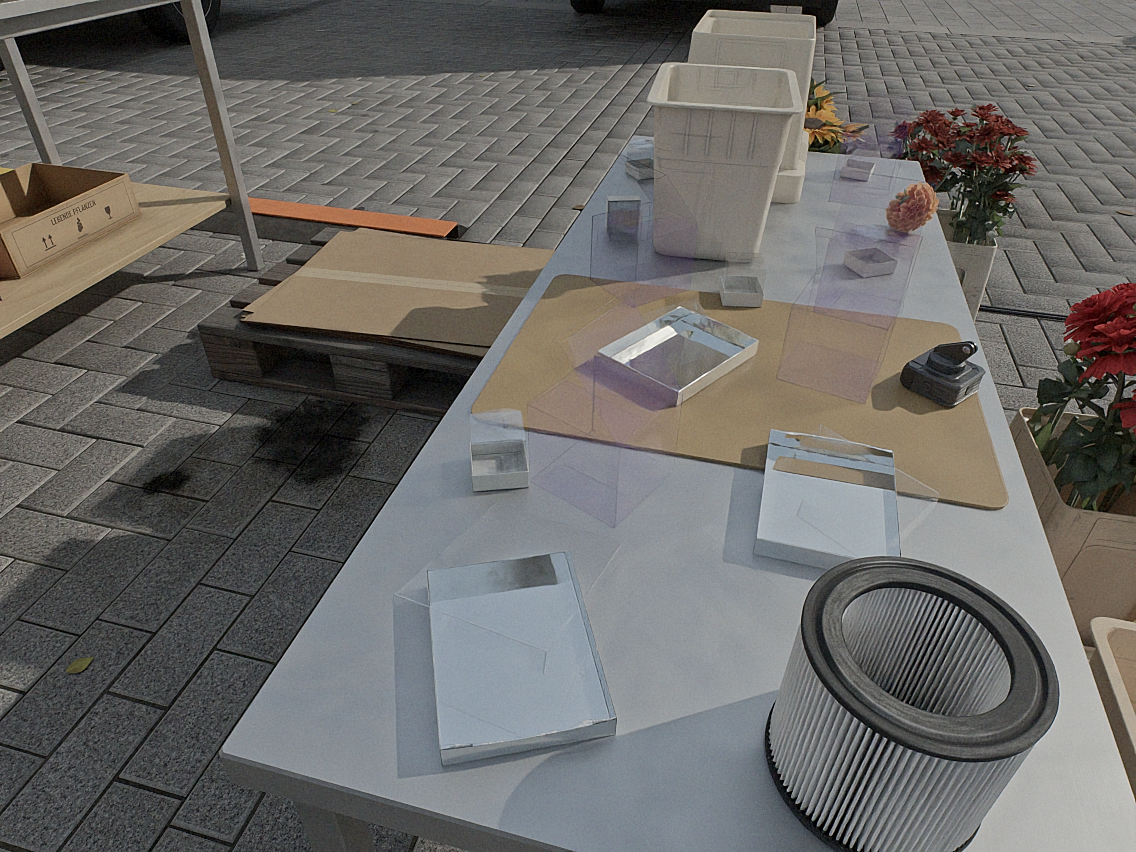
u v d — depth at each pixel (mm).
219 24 5491
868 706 409
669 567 657
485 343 1641
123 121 3509
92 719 1104
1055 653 591
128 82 4095
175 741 1077
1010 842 476
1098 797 500
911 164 1546
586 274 1115
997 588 643
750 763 515
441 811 486
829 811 474
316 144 3288
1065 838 479
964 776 398
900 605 493
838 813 454
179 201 2129
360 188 2864
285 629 1235
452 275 1903
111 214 1943
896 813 428
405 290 1834
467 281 1878
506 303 1789
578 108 3818
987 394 879
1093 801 498
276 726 532
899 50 5127
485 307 1771
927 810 420
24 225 1717
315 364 1831
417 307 1766
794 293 1076
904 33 5641
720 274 1122
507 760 514
